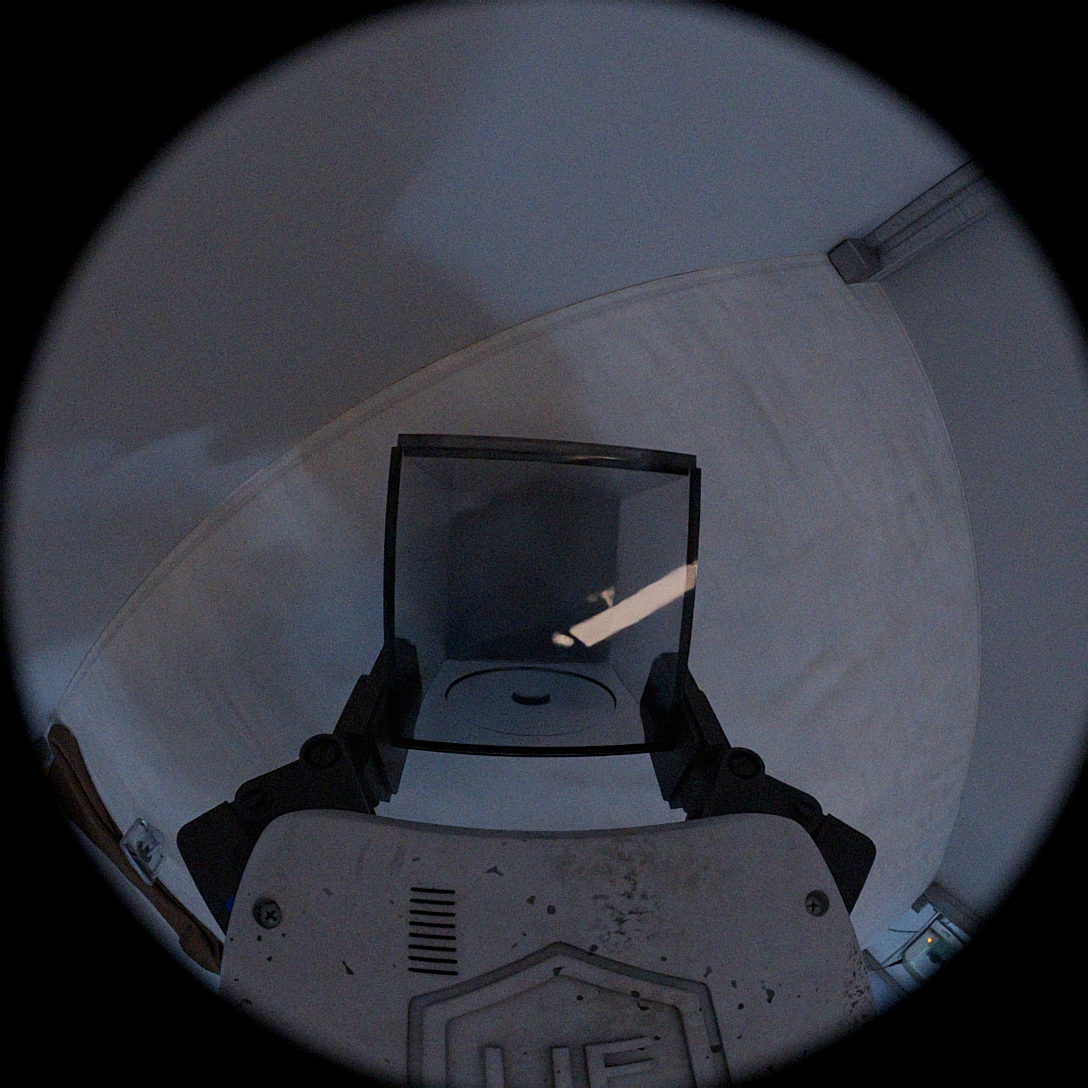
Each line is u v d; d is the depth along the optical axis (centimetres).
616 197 9.3
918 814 21.8
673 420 17.0
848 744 19.2
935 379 18.9
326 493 15.3
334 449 15.3
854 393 18.4
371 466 15.5
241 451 12.2
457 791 16.3
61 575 6.3
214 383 7.9
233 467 12.8
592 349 16.5
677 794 9.1
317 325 9.1
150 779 13.4
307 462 15.1
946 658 20.5
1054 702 11.0
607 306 16.5
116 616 13.3
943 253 11.5
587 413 16.5
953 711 21.3
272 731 15.1
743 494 17.5
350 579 15.6
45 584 5.3
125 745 13.1
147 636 13.8
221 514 14.6
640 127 6.1
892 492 18.9
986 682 21.0
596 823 17.2
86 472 5.3
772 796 7.3
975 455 17.9
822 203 11.2
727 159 7.9
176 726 14.1
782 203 11.2
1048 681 12.3
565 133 5.9
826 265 18.2
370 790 7.3
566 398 16.4
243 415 10.4
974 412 16.5
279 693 15.2
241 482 14.4
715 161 8.0
